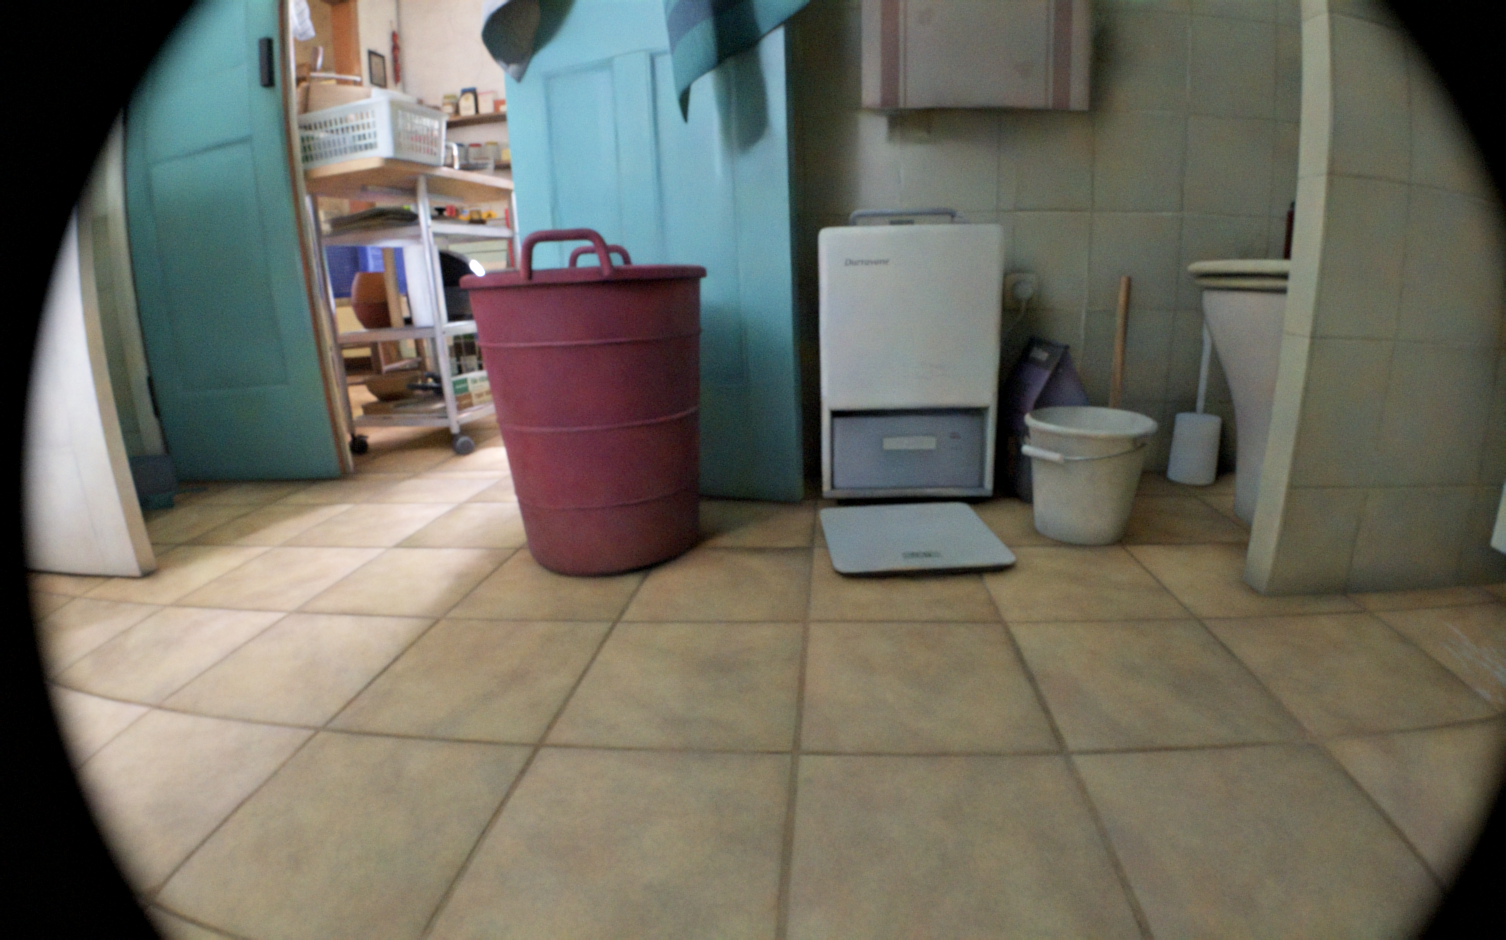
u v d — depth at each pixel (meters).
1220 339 1.094
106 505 1.007
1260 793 0.546
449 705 0.722
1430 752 0.559
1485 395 0.786
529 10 1.223
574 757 0.639
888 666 0.778
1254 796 0.544
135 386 1.586
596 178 1.292
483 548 1.176
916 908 0.468
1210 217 1.327
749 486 1.364
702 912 0.470
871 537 1.102
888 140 1.330
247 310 1.531
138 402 1.600
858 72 1.293
